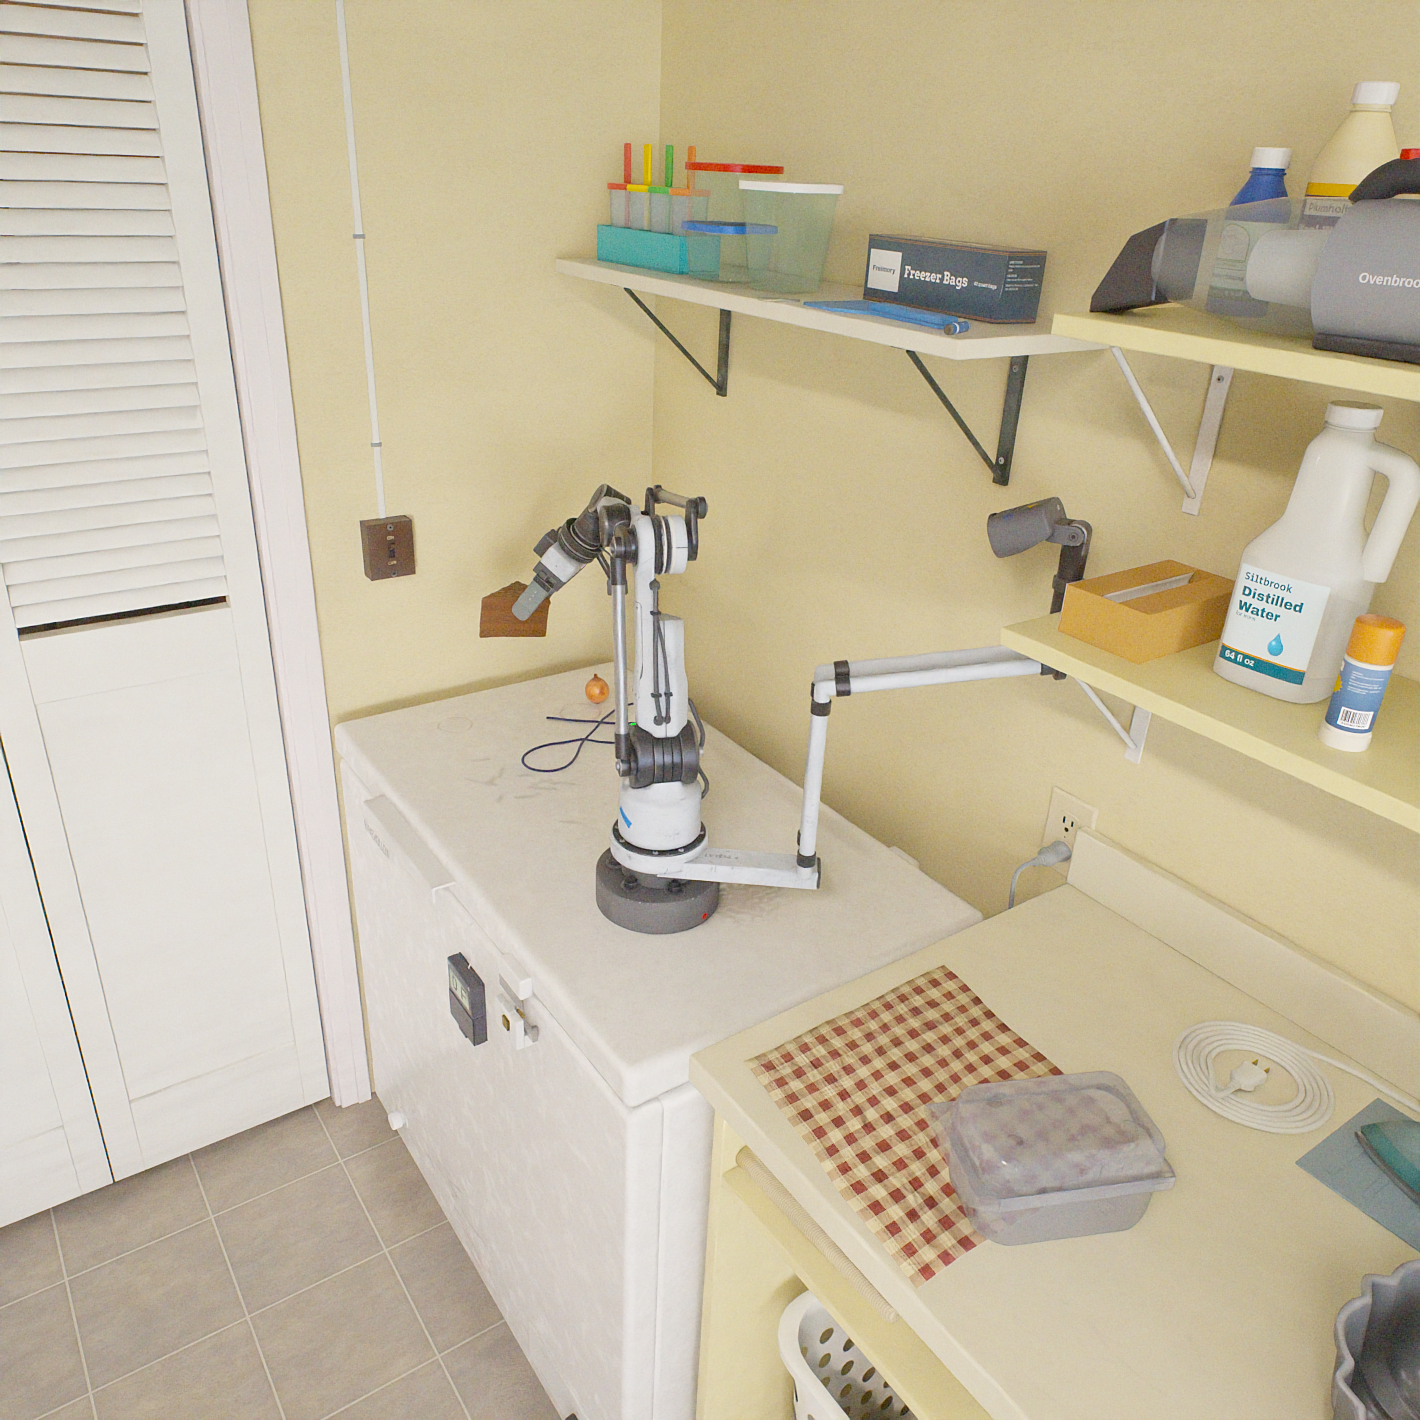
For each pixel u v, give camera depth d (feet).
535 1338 5.482
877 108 4.777
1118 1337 2.909
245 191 5.017
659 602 7.112
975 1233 3.168
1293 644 3.226
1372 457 3.064
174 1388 5.651
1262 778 3.996
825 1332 4.881
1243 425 3.775
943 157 4.550
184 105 4.847
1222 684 3.404
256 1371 5.747
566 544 5.412
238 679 5.971
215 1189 6.722
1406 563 3.450
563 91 5.687
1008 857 5.100
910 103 4.628
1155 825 4.411
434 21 5.229
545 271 5.992
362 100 5.184
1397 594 3.491
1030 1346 2.876
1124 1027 3.967
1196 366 3.865
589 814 5.387
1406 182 2.659
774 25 5.172
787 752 6.329
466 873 4.914
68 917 5.908
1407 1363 2.819
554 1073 4.500
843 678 4.117
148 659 5.641
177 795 6.023
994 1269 3.072
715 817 5.414
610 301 6.272
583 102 5.765
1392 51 3.187
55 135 4.673
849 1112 3.550
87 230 4.828
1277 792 3.961
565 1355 5.182
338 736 6.055
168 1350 5.825
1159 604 3.528
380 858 5.937
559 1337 5.197
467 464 6.157
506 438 6.229
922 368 4.144
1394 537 3.078
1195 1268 3.103
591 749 5.970
